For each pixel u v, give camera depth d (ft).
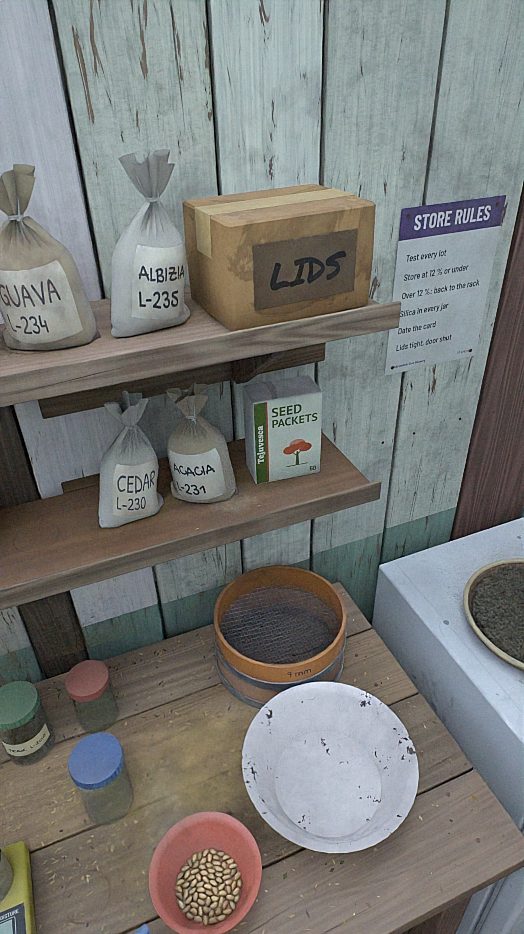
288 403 2.960
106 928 2.756
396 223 3.217
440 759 3.356
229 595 3.955
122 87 2.423
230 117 2.632
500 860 2.936
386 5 2.632
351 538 4.460
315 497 3.089
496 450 4.562
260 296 2.378
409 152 3.033
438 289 3.544
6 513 3.054
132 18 2.316
